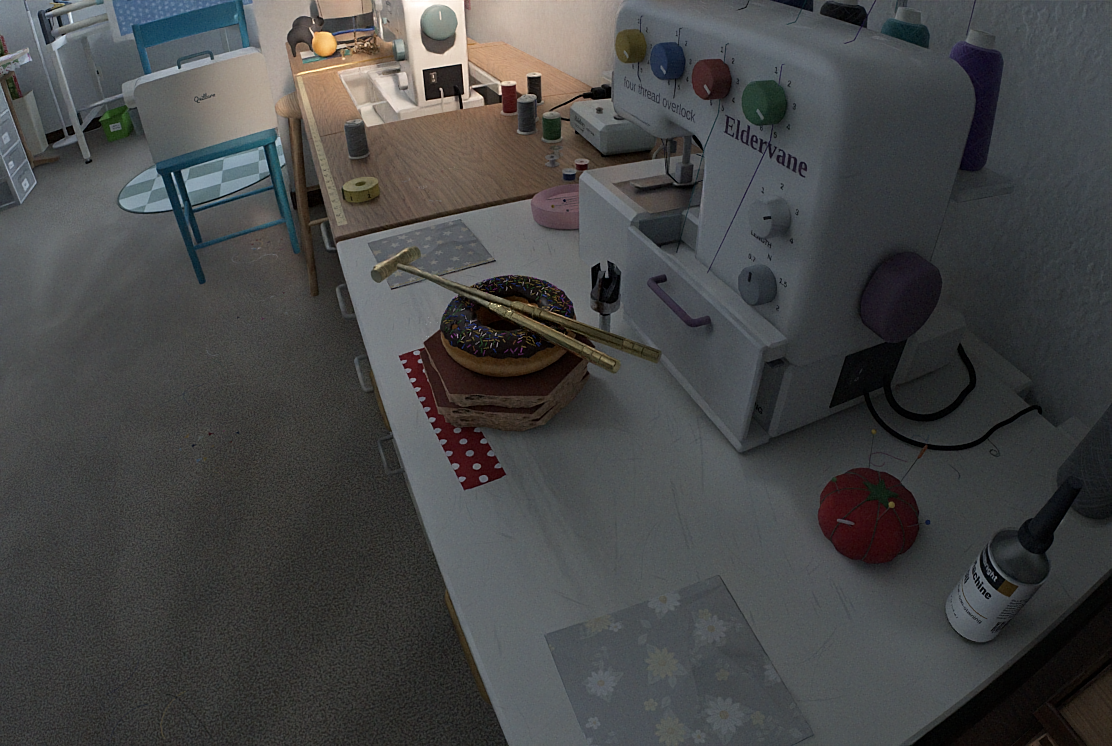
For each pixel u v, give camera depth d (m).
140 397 1.676
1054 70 0.422
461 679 1.092
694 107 0.432
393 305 0.620
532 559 0.403
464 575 0.393
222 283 2.136
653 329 0.533
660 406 0.508
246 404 1.649
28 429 1.572
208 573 1.245
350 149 0.921
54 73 3.647
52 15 2.769
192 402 1.658
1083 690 0.252
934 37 0.522
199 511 1.371
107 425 1.587
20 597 1.156
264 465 1.483
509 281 0.514
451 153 0.929
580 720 0.321
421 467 0.462
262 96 1.955
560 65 1.327
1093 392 0.476
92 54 3.711
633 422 0.495
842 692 0.326
